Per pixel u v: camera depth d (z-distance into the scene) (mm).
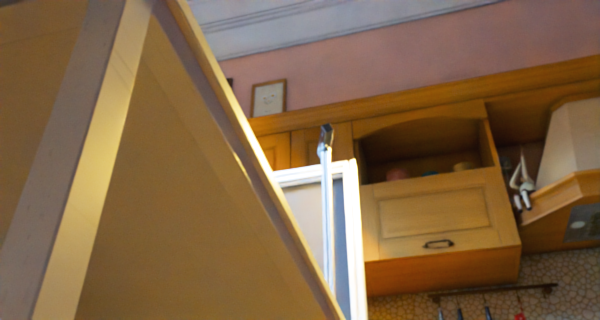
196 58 554
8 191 748
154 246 873
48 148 346
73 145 342
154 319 1121
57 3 461
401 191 2230
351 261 1630
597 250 2233
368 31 3349
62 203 315
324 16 3409
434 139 2597
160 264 923
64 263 307
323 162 1472
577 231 2138
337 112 2524
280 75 3332
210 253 892
